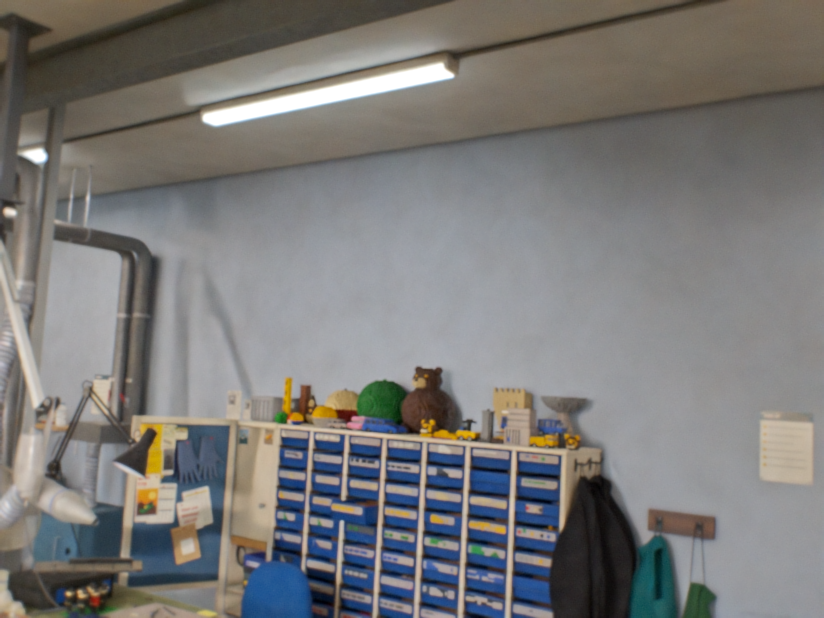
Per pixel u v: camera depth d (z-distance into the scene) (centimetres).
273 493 469.7
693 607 366.4
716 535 370.7
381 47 350.9
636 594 377.1
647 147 409.8
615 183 417.3
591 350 414.4
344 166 522.2
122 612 344.4
